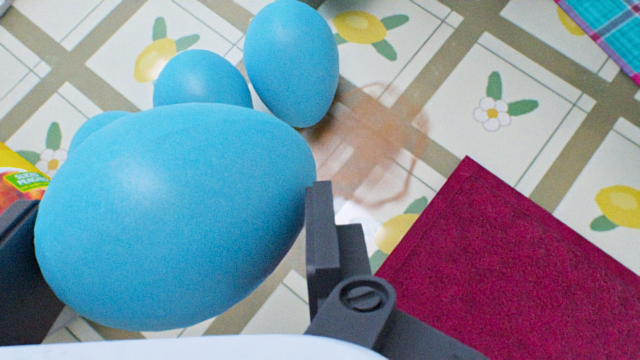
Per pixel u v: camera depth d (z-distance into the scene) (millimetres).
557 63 333
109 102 343
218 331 296
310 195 126
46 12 364
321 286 99
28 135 337
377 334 84
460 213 302
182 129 117
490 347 279
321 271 98
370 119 326
